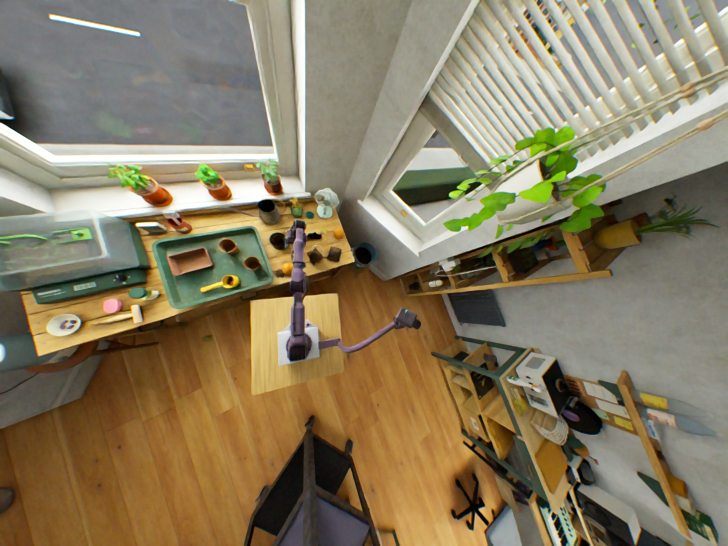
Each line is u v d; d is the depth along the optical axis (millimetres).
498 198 441
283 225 1065
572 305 1325
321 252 1123
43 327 661
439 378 2234
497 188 496
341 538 1007
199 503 1267
